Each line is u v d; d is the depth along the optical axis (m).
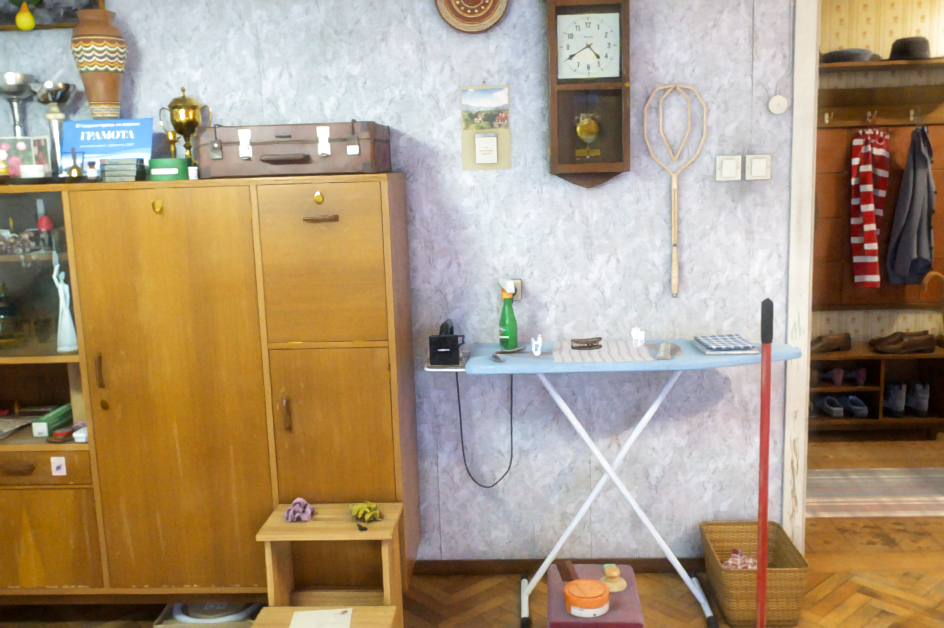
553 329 2.950
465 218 2.903
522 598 2.873
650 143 2.836
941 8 4.344
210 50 2.853
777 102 2.779
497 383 2.989
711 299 2.909
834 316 4.615
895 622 2.696
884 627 2.669
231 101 2.876
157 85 2.879
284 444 2.630
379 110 2.859
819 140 4.458
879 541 3.256
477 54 2.816
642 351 2.700
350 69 2.842
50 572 2.734
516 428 3.012
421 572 3.106
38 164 2.746
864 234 4.404
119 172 2.553
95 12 2.660
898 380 4.633
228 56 2.853
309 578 2.697
